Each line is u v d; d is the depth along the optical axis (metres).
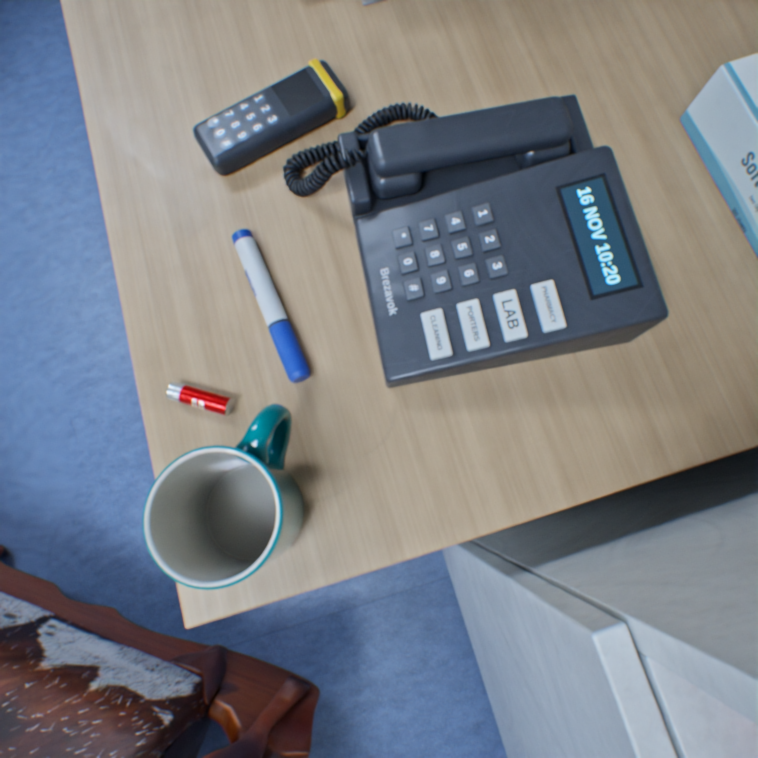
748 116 0.383
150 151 0.448
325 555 0.368
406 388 0.396
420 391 0.395
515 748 0.721
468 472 0.381
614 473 0.379
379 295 0.386
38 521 1.104
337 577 0.365
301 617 1.054
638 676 0.233
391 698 1.017
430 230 0.385
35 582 0.988
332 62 0.468
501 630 0.519
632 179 0.436
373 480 0.380
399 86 0.461
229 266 0.421
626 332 0.361
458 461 0.383
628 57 0.465
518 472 0.380
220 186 0.439
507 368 0.399
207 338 0.407
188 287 0.418
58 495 1.116
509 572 0.421
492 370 0.398
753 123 0.381
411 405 0.393
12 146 1.324
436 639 1.041
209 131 0.424
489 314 0.365
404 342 0.375
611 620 0.246
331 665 1.032
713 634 0.194
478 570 0.557
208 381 0.399
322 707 1.014
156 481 0.287
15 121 1.341
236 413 0.393
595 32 0.472
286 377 0.399
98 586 1.072
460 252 0.376
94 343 1.197
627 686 0.232
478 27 0.475
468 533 0.371
